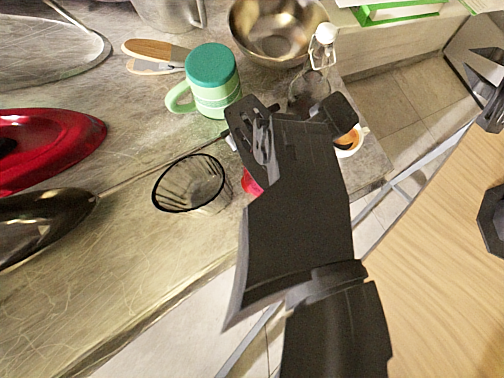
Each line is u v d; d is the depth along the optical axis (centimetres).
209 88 31.3
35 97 30.0
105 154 28.7
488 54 40.3
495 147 70.2
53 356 22.3
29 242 24.4
